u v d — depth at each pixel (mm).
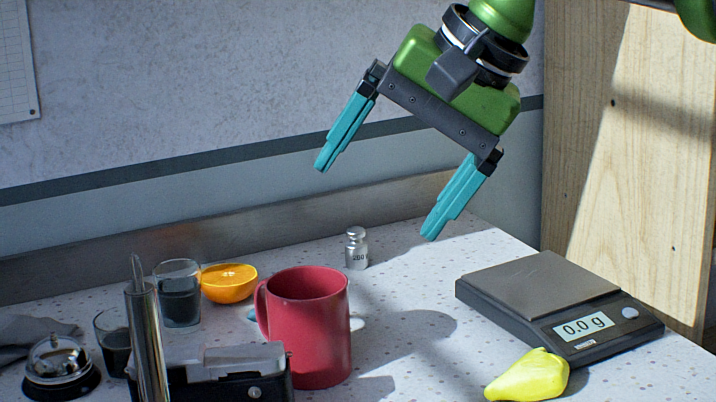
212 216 1215
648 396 882
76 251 1145
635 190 1234
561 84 1340
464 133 692
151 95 1146
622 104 1226
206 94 1176
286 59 1208
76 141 1122
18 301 1130
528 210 1449
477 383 926
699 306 1165
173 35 1136
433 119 691
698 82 1089
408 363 969
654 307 1238
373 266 1198
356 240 1181
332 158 726
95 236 1166
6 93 1062
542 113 1407
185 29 1140
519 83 1374
